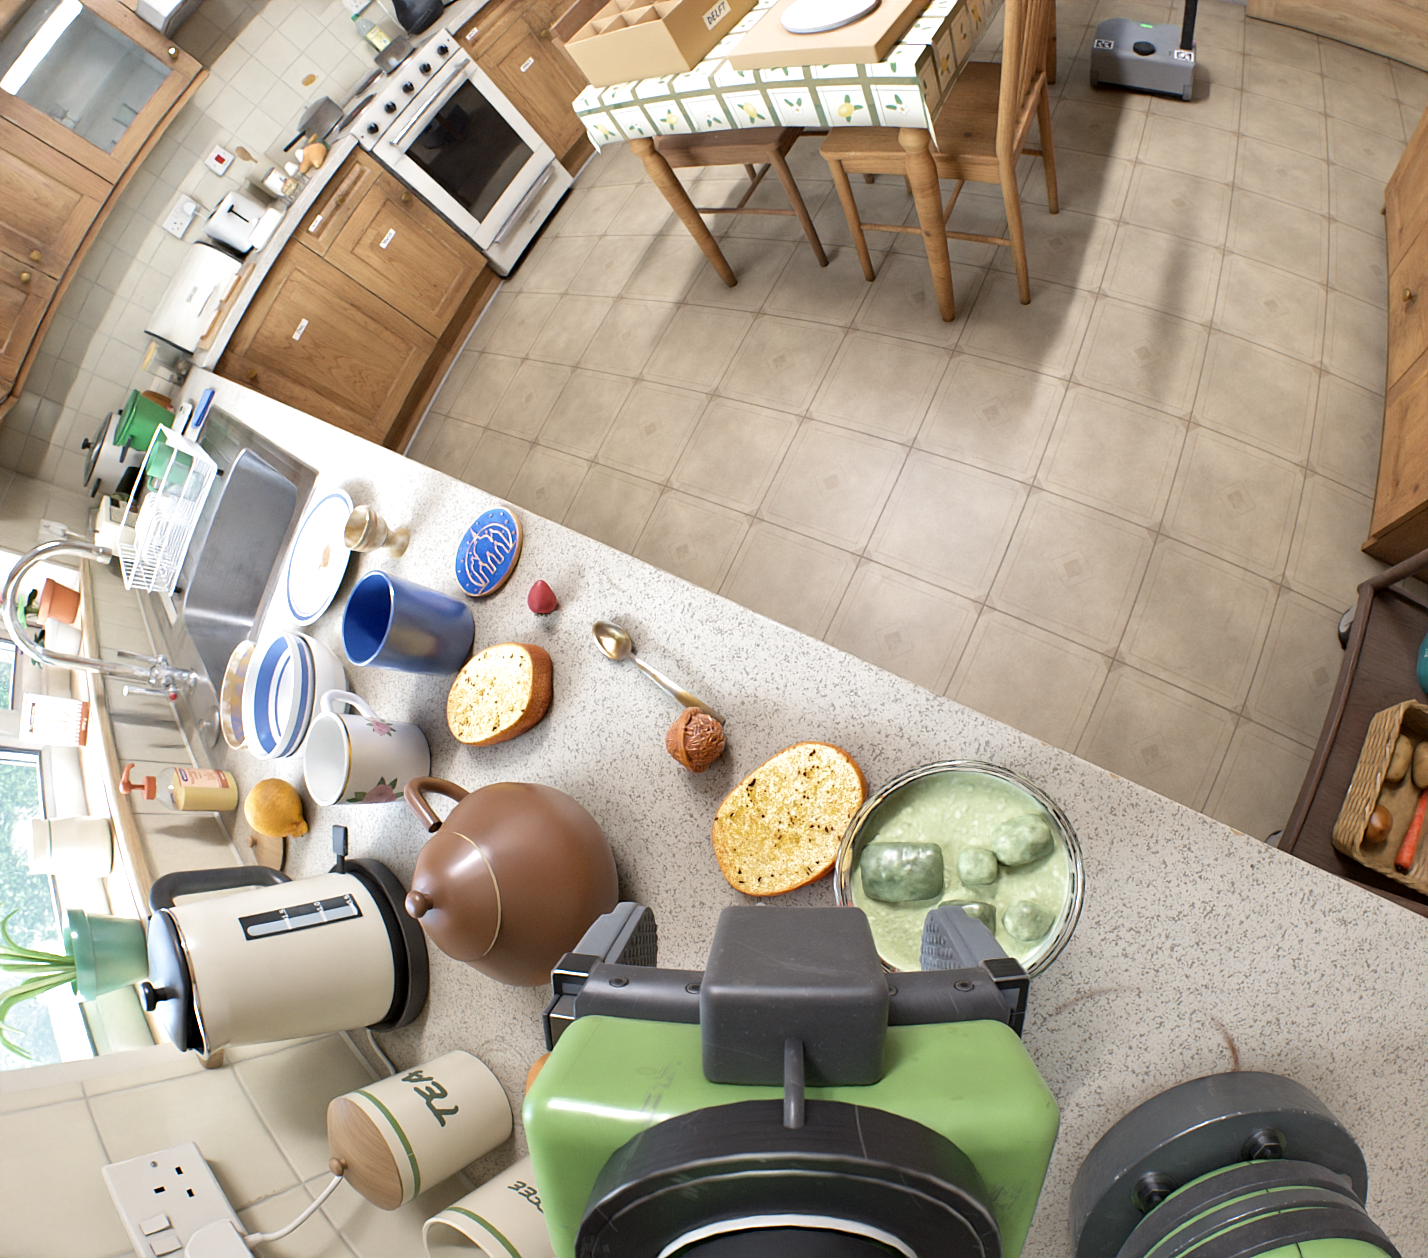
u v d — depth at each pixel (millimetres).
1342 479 941
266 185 1352
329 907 407
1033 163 1361
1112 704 1074
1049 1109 74
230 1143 287
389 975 420
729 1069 84
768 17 770
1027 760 316
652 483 1599
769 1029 84
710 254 1505
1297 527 973
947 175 1010
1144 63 1142
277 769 605
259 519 959
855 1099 80
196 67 899
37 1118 173
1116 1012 265
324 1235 265
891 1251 70
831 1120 68
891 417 1374
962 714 335
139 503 1290
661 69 869
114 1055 279
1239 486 1038
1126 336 1187
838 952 97
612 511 1632
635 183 1980
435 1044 434
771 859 335
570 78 1802
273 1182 281
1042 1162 71
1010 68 697
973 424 1294
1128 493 1133
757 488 1471
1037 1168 71
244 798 635
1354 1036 202
